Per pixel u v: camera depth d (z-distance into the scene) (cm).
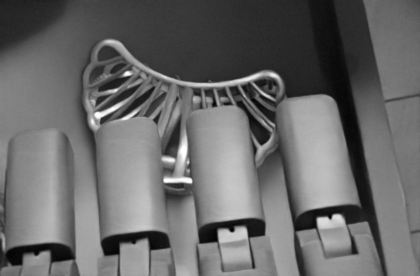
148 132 17.2
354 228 15.8
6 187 16.9
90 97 34.3
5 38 36.3
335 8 31.8
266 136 33.8
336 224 16.0
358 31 31.5
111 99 33.0
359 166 32.9
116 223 16.0
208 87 31.9
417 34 120.8
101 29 35.6
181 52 34.9
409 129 119.4
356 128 32.8
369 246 15.2
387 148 30.8
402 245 30.3
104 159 16.9
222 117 17.2
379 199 30.6
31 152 17.0
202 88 32.0
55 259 16.4
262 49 34.3
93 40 35.6
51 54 35.9
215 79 34.5
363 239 15.4
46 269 15.6
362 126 31.1
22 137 17.2
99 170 16.8
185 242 33.9
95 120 33.9
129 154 16.8
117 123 17.3
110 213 16.1
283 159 17.1
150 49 35.1
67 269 15.6
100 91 35.3
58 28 35.9
